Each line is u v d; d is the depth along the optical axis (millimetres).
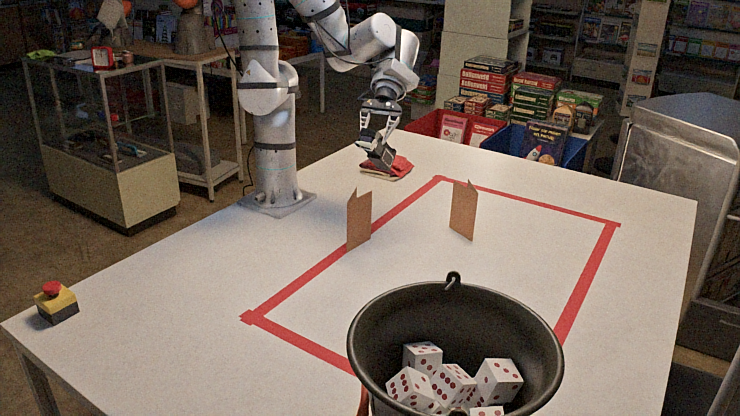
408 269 1397
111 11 3049
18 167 4077
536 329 842
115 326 1151
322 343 1133
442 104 3933
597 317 1225
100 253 2994
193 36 3287
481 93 3396
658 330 1181
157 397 975
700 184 2284
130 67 2868
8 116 5267
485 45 3597
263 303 1250
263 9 1377
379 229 1583
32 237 3122
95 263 2900
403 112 5562
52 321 1132
